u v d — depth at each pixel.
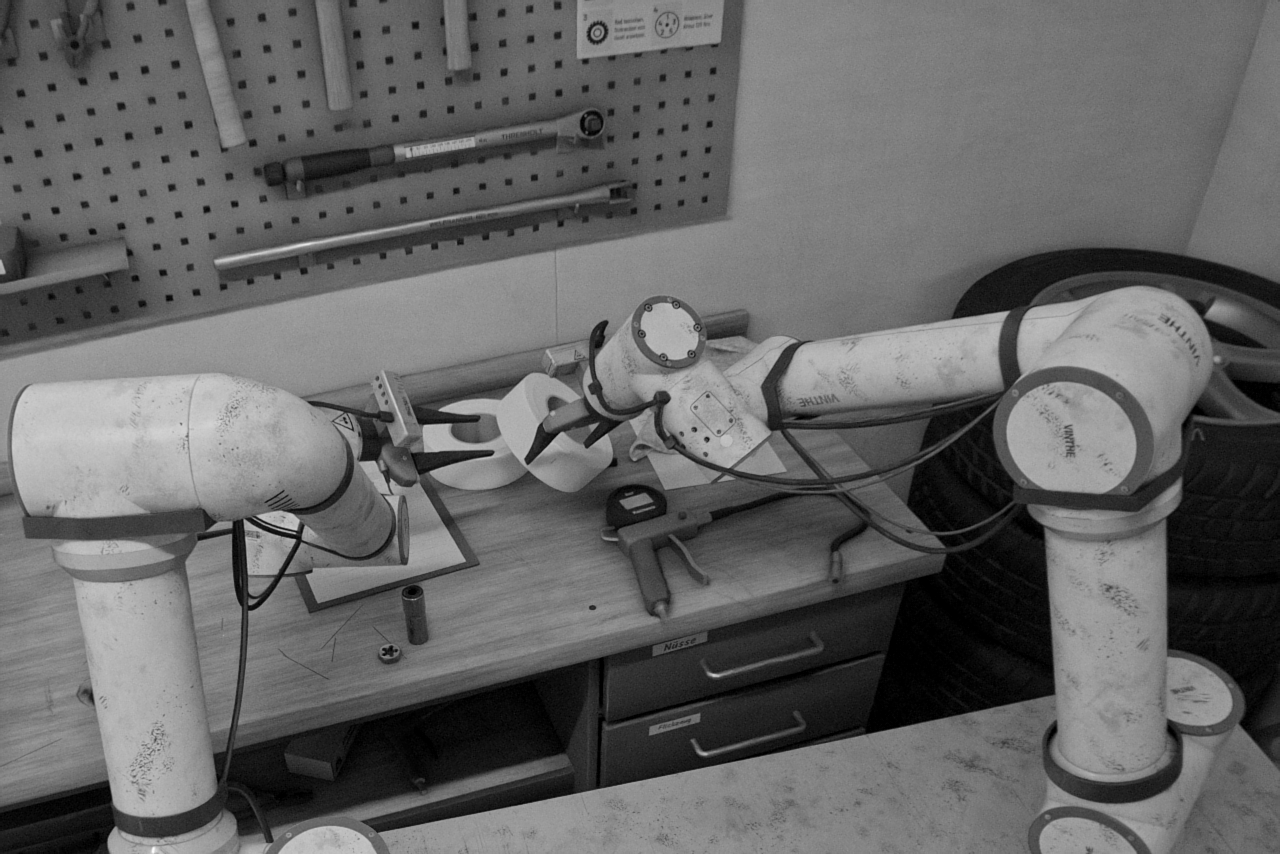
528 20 1.428
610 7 1.442
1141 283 1.806
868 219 1.788
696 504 1.550
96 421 0.833
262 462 0.842
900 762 1.301
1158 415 0.768
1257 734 1.817
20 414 0.840
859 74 1.611
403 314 1.686
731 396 1.127
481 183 1.579
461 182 1.556
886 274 1.871
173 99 1.378
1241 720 1.846
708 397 1.119
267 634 1.420
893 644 2.083
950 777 1.280
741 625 1.467
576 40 1.462
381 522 1.146
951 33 1.601
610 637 1.387
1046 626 1.719
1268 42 1.710
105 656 0.909
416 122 1.482
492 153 1.539
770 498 1.529
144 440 0.829
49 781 1.292
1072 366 0.775
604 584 1.445
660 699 1.524
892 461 2.176
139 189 1.442
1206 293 1.769
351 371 1.728
